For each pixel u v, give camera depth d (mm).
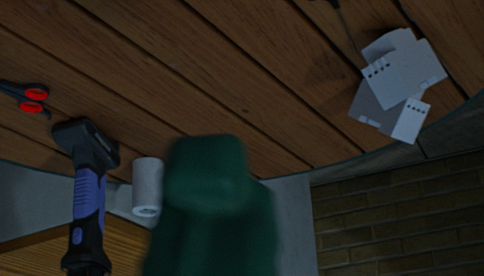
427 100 836
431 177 2741
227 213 123
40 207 1136
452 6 668
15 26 668
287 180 1645
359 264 2732
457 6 668
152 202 919
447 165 2729
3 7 641
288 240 1557
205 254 115
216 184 121
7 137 879
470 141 2624
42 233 1110
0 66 730
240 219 121
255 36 700
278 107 837
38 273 1261
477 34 713
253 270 112
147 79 766
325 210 2892
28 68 736
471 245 2566
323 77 778
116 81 767
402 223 2719
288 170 1011
